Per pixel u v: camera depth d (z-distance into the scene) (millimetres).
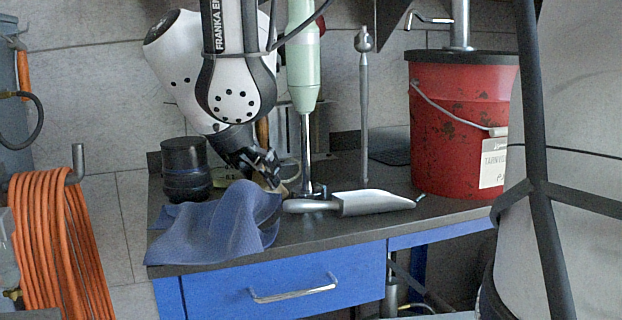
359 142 1136
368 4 1069
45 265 637
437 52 715
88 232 818
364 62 776
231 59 481
